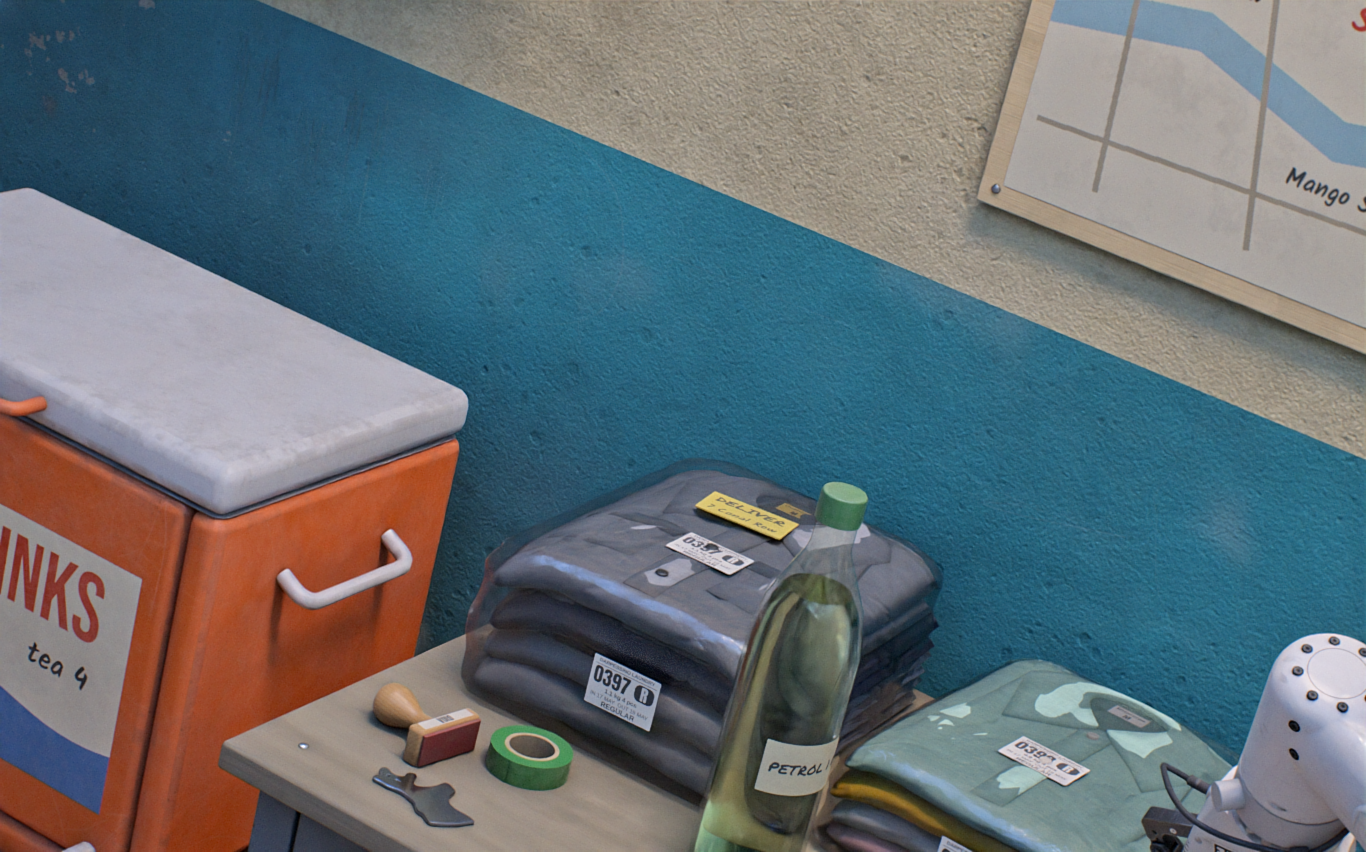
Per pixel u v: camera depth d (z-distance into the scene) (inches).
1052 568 96.03
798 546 93.80
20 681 98.33
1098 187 91.99
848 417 98.83
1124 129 91.16
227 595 94.27
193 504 93.25
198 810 97.78
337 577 99.49
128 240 108.17
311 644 99.74
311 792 83.67
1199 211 90.43
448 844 82.67
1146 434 93.37
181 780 96.20
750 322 100.05
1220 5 88.77
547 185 103.19
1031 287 94.40
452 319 106.47
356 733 87.22
